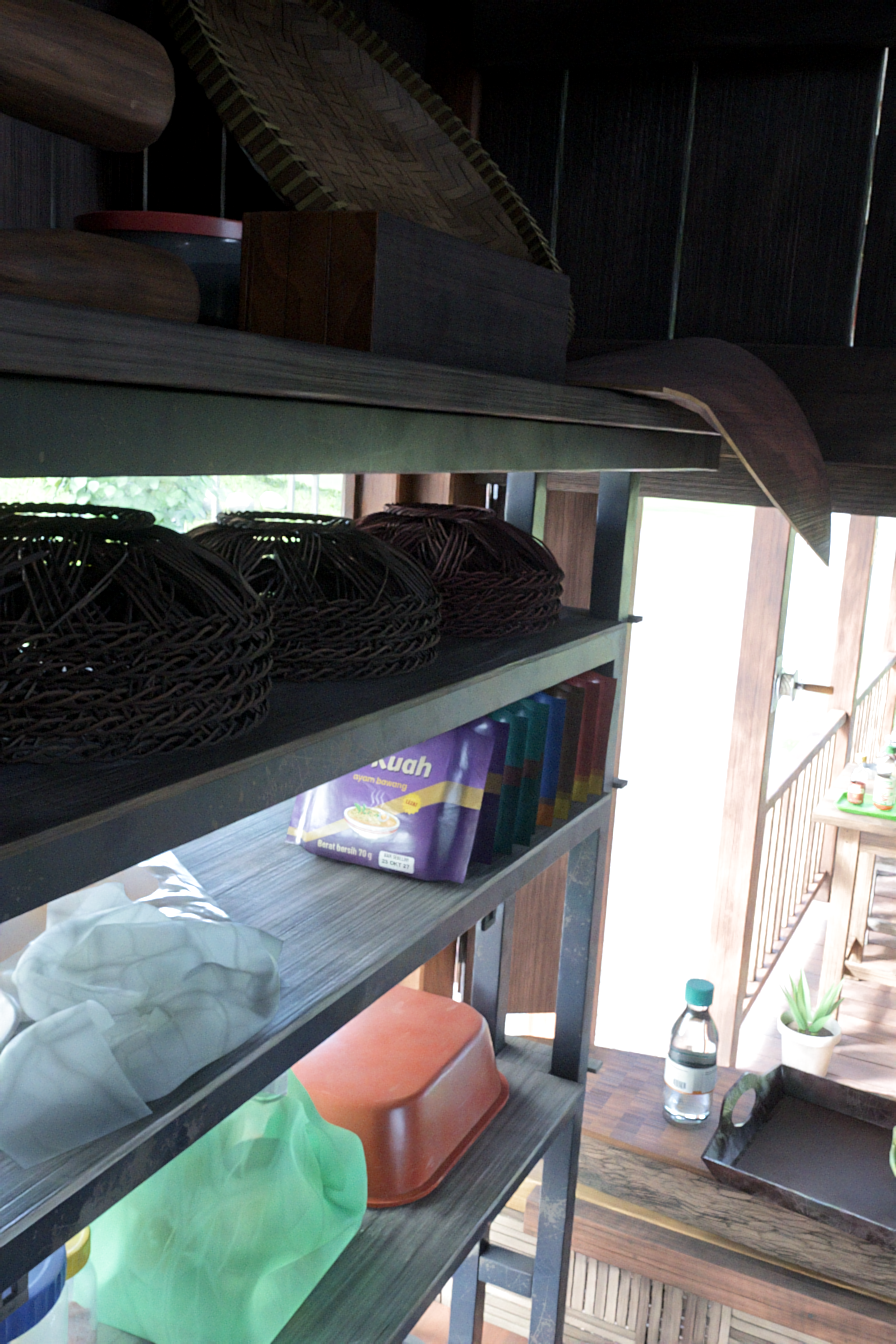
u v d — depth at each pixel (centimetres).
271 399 46.8
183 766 57.5
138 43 43.5
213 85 82.2
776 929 424.3
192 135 100.6
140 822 54.2
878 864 439.2
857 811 369.5
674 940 454.9
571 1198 124.2
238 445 45.2
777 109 119.1
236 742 62.3
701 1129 138.2
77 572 57.9
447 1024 114.6
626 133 125.8
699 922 473.5
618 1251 135.9
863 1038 388.4
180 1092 59.6
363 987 76.0
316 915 81.8
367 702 73.0
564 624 107.7
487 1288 148.6
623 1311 140.9
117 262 53.0
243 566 78.0
